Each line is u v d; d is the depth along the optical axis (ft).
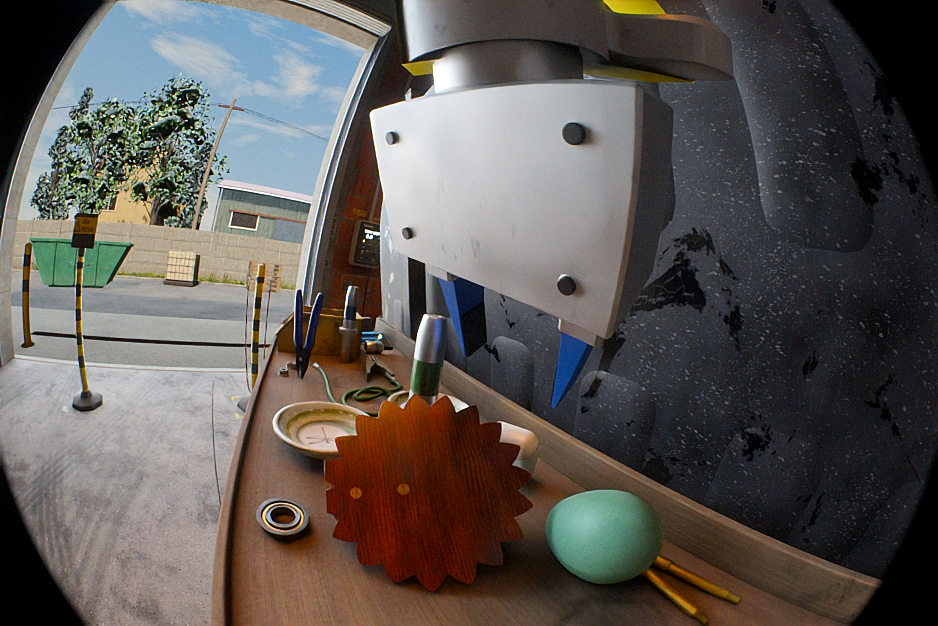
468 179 0.310
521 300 0.352
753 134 0.399
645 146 0.183
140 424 3.153
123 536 1.127
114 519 1.203
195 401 4.906
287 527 0.414
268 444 0.692
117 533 1.081
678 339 0.723
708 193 0.570
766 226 0.446
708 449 0.629
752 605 0.212
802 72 0.181
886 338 0.164
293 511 0.464
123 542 1.058
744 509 0.481
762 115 0.349
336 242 8.278
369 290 9.398
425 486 0.511
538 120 0.217
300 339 1.242
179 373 5.765
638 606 0.329
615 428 0.929
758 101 0.340
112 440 2.290
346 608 0.301
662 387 0.778
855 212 0.205
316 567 0.367
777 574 0.227
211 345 8.721
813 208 0.312
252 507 0.445
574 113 0.193
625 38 0.191
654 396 0.804
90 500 1.057
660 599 0.333
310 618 0.256
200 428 4.113
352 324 1.630
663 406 0.775
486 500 0.505
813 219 0.319
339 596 0.321
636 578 0.407
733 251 0.543
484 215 0.323
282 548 0.378
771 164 0.380
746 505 0.478
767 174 0.401
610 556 0.357
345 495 0.473
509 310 1.420
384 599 0.342
